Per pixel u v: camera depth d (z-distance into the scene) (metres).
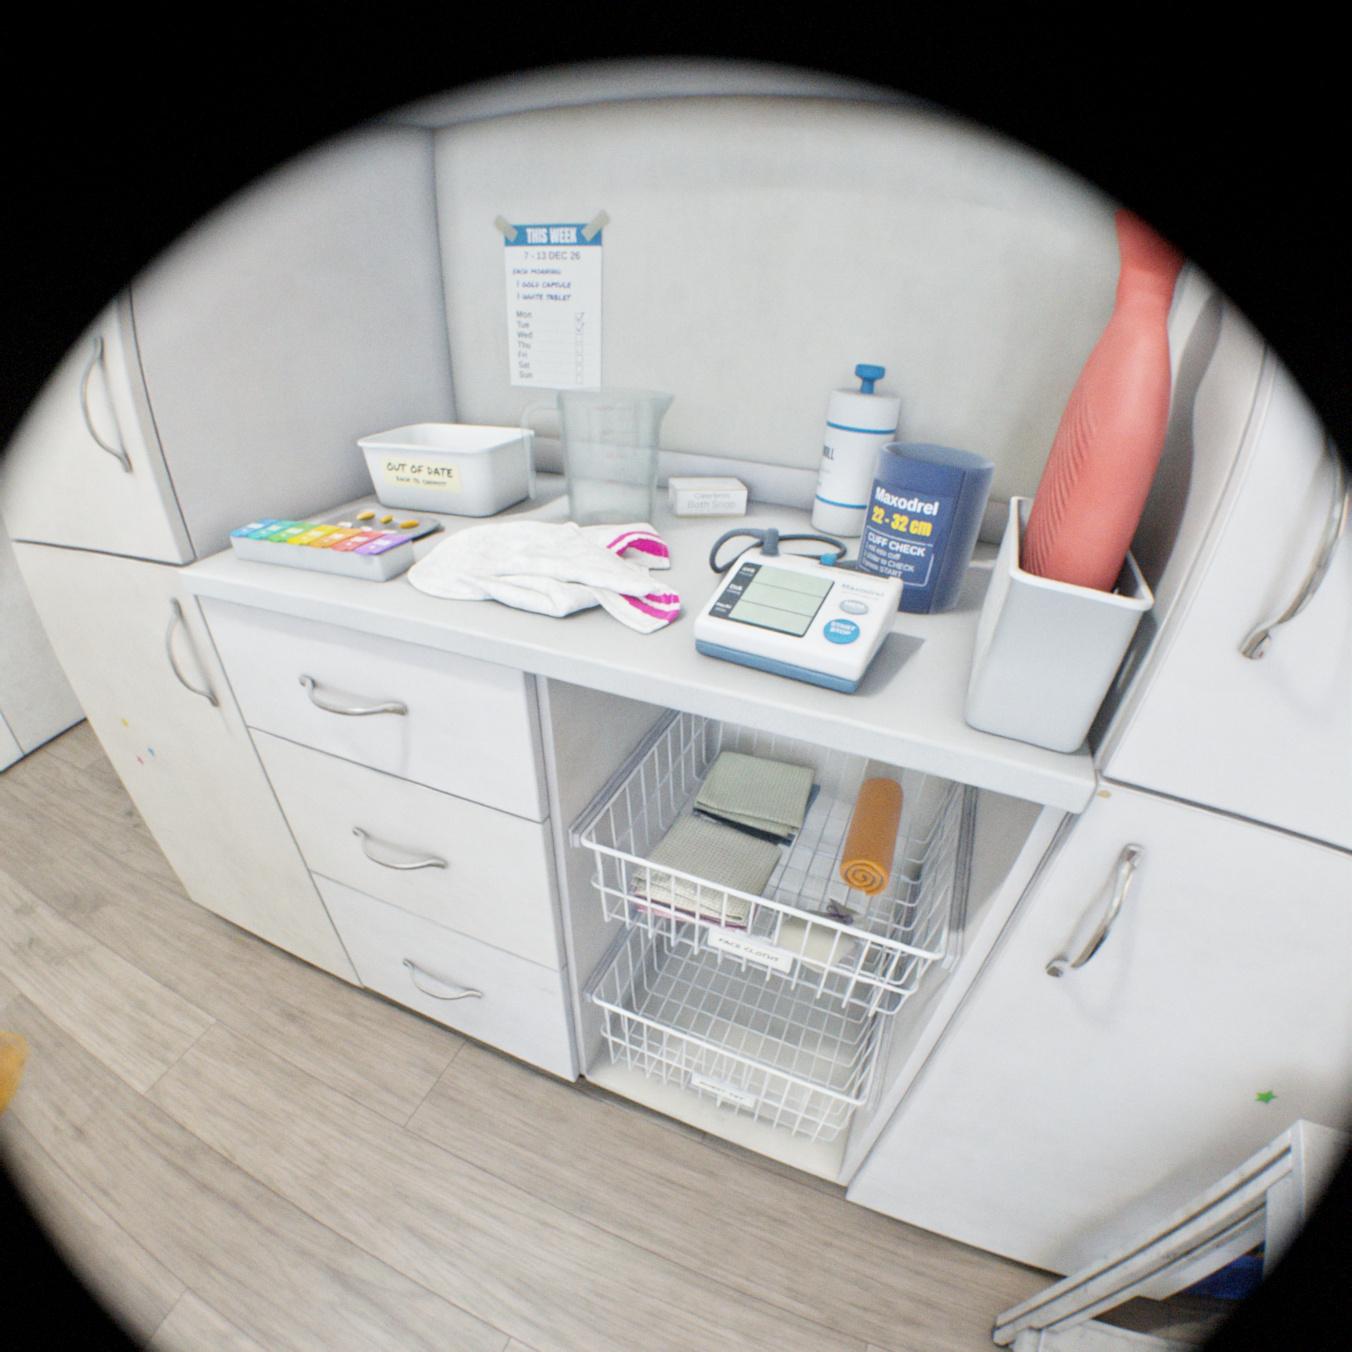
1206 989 0.489
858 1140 0.891
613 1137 1.098
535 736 0.632
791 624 0.499
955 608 0.637
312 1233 0.944
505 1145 1.078
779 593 0.522
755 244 0.717
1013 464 0.757
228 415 0.667
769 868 0.870
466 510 0.798
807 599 0.514
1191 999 0.501
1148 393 0.321
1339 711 0.337
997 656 0.426
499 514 0.819
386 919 0.985
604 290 0.812
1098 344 0.382
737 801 0.978
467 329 0.910
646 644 0.549
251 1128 1.064
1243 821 0.404
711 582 0.661
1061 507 0.387
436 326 0.899
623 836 0.851
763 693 0.493
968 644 0.575
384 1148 1.060
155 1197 0.952
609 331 0.843
